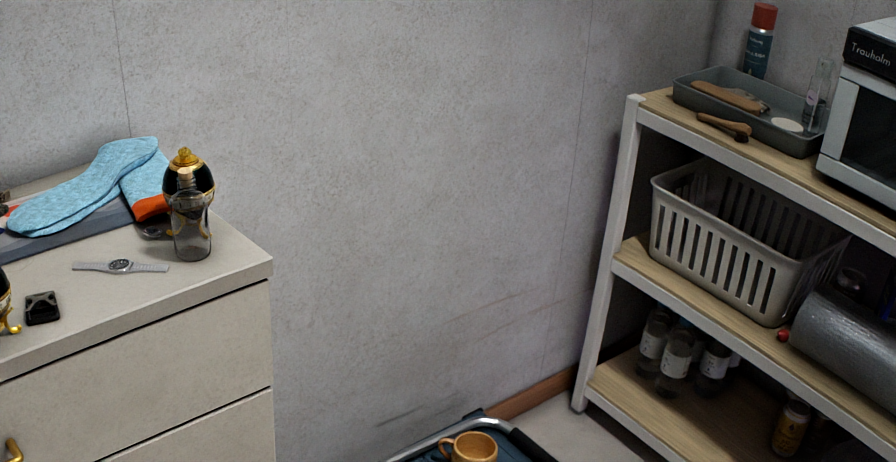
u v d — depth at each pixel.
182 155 0.957
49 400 0.941
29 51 1.060
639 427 1.899
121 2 1.078
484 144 1.536
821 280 1.547
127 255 1.002
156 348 0.972
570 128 1.622
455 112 1.459
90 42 1.092
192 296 0.952
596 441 2.004
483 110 1.487
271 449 1.160
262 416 1.116
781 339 1.518
